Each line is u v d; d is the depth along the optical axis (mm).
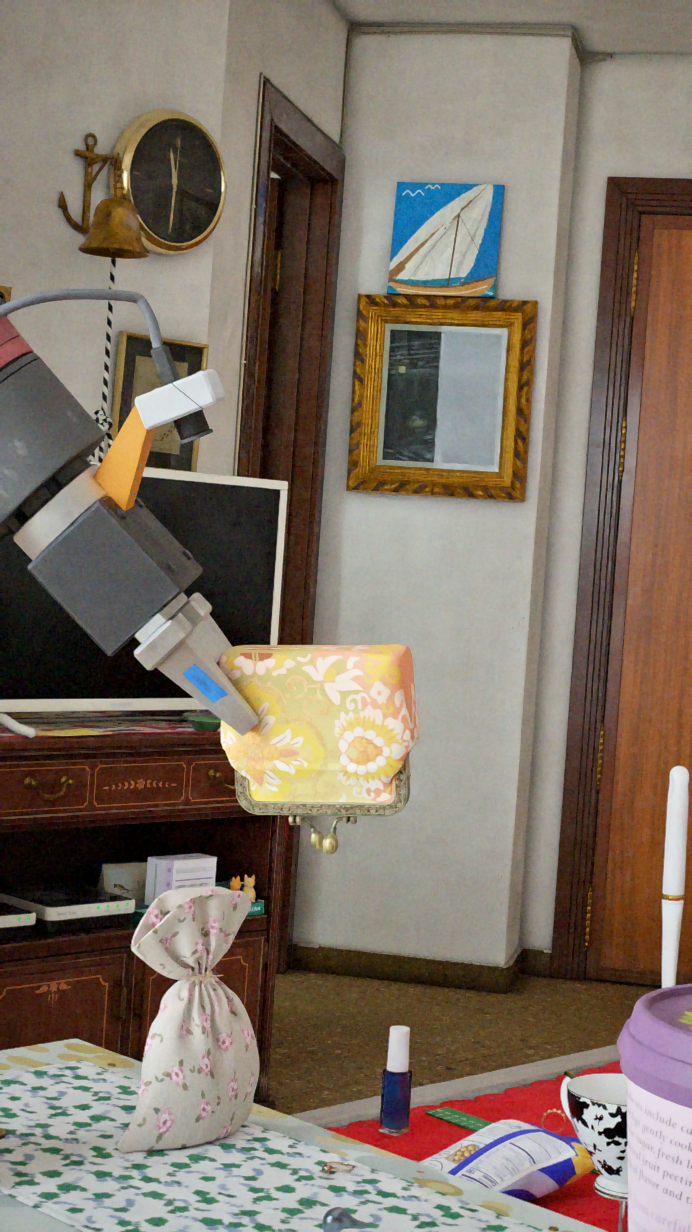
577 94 5172
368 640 5094
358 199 5080
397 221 5030
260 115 4304
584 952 5253
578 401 5235
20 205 3722
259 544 3650
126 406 3921
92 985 3351
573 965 5250
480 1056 4379
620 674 5220
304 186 5012
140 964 3429
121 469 923
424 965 5065
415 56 5042
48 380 921
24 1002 3252
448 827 5057
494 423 5001
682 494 5182
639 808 5220
